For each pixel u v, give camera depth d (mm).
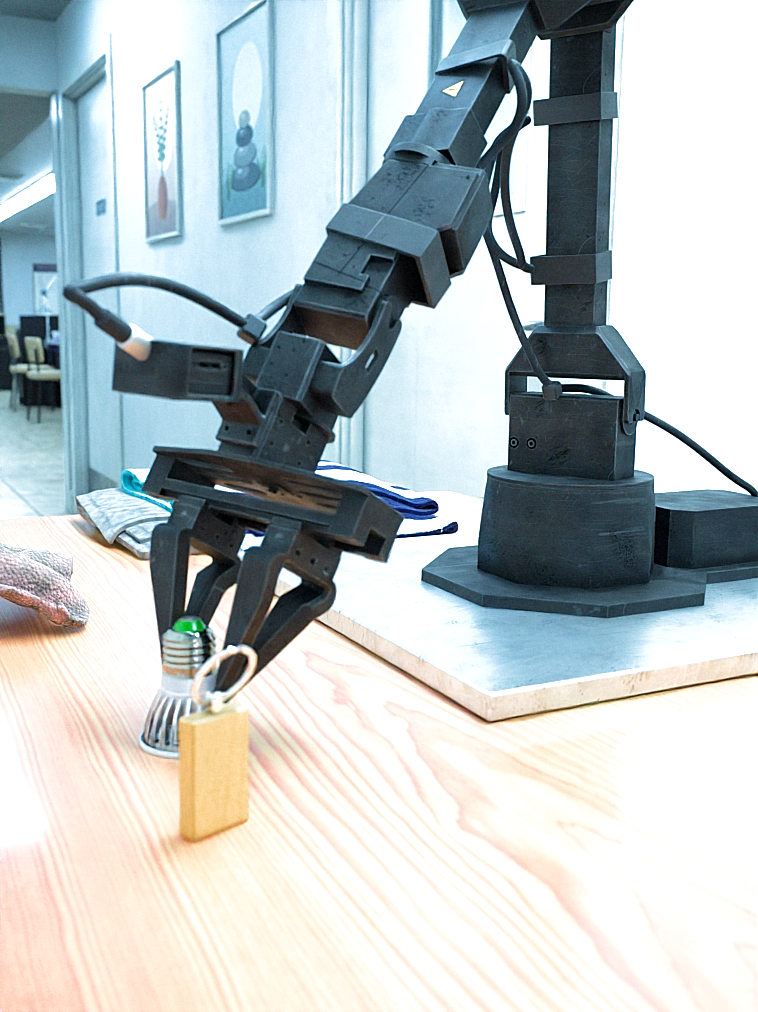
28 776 497
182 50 3526
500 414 2074
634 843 441
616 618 720
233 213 3172
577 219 770
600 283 776
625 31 1613
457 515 1199
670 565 836
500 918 384
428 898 397
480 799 480
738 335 1448
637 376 771
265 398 535
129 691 613
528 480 772
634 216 1618
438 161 604
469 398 2172
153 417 4131
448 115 623
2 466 7490
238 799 450
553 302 791
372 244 579
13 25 5206
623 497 763
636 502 769
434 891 401
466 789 490
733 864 426
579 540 757
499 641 663
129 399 4448
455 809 469
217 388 493
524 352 807
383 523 517
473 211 592
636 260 1620
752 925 383
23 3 4992
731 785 499
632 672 612
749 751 540
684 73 1510
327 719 574
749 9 1400
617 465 776
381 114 2436
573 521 756
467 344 2166
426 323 2310
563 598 735
